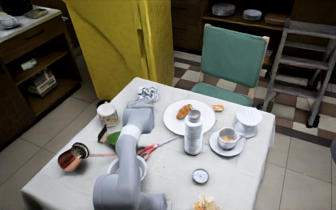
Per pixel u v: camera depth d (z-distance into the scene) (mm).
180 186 925
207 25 1617
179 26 2894
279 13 2658
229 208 857
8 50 1780
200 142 1004
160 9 1886
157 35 1844
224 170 973
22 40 1854
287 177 1778
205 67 1771
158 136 1115
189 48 3026
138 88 1307
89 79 2766
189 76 2768
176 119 1185
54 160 1027
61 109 2393
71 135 2133
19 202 1679
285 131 2113
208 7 2866
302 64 1950
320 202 1632
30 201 975
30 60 2088
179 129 1126
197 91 1781
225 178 946
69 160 928
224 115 1209
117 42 1748
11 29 1798
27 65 2082
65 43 2290
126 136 494
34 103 2287
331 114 2258
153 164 1002
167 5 2142
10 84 1862
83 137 1119
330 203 1625
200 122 918
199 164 997
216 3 3048
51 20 2032
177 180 944
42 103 2285
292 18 2316
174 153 1041
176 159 1018
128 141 479
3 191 1744
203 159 1015
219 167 984
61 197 901
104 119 1120
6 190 1750
